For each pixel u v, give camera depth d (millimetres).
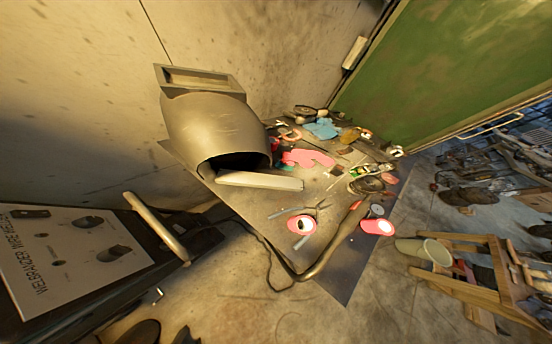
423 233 1312
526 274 768
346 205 359
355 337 769
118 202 470
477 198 1549
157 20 194
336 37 412
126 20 179
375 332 805
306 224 279
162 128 335
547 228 1739
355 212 317
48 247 164
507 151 1689
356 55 502
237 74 330
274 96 475
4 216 159
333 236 295
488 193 1598
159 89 264
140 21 186
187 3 196
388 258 1118
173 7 192
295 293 824
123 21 179
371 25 457
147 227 344
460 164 2436
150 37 203
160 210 502
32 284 131
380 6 410
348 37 442
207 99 178
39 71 174
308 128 551
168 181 536
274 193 326
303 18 309
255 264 864
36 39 156
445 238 1156
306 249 264
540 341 1012
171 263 369
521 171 1381
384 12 441
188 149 185
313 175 398
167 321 639
